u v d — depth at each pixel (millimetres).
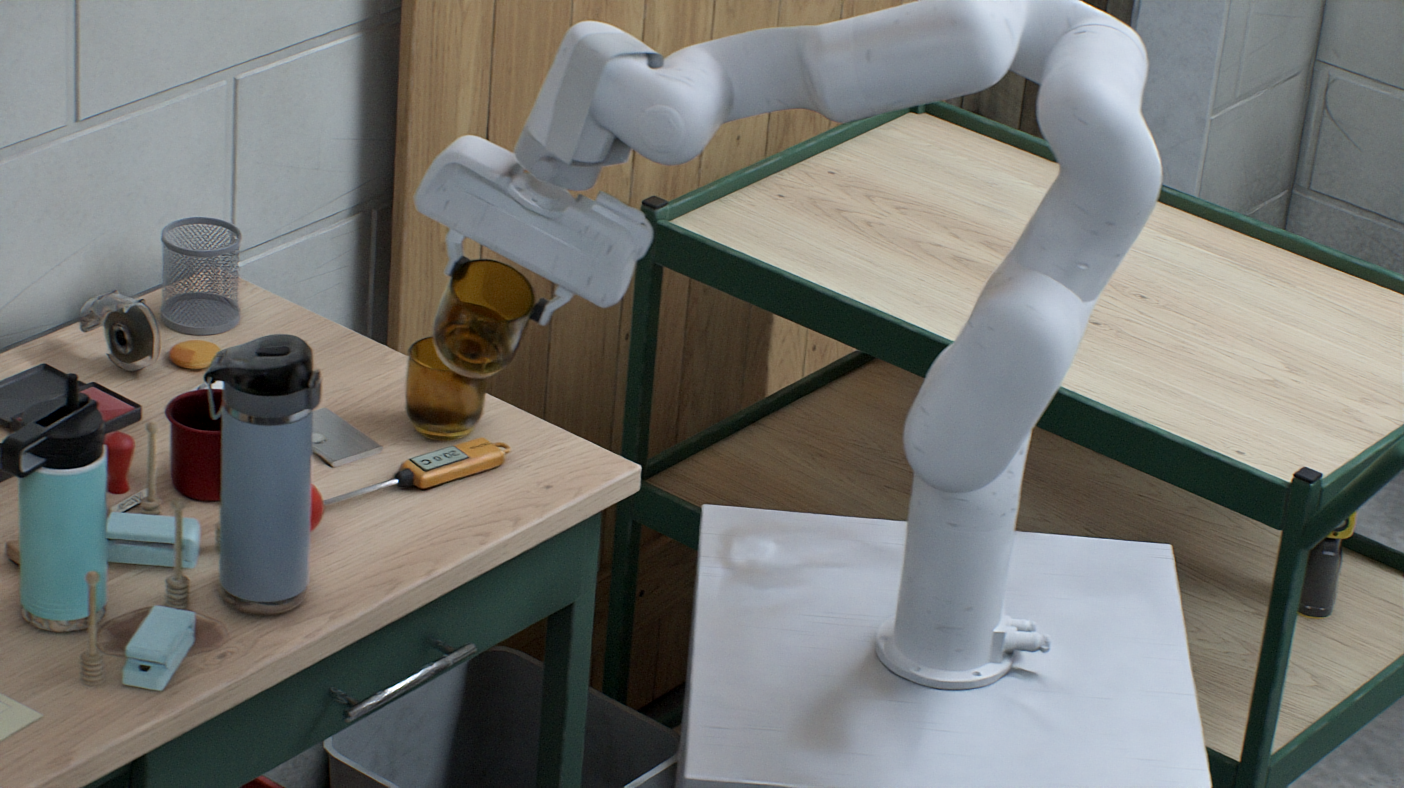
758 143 4480
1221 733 3803
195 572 3237
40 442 3039
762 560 3330
